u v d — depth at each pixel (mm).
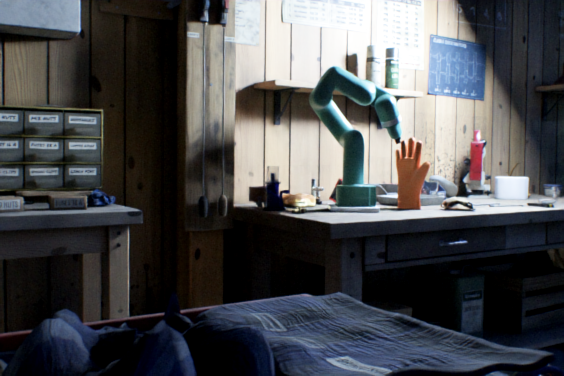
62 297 2190
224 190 2336
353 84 2256
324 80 2255
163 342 340
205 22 2264
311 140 2736
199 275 2319
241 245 2572
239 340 392
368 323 681
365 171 2909
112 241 1773
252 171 2585
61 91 2159
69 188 2027
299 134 2701
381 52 2927
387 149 2976
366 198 2251
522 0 3466
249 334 397
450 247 2210
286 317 698
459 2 3199
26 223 1618
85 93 2203
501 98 3405
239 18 2514
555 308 3043
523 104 3508
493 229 2331
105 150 2253
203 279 2329
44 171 1982
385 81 2847
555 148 3687
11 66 2068
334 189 2556
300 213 2169
